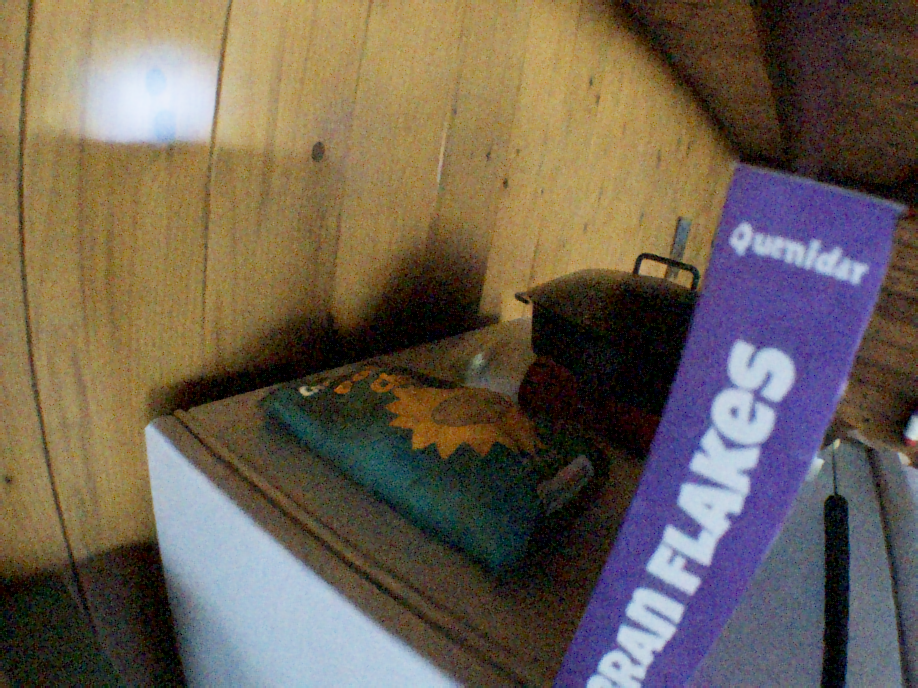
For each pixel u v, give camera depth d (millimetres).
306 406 474
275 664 395
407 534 385
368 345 777
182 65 424
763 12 613
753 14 704
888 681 266
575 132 1076
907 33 710
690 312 639
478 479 368
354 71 583
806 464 168
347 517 392
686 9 1019
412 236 774
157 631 607
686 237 2230
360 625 304
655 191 1670
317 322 681
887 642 303
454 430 406
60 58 337
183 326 524
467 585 343
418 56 653
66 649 378
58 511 461
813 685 270
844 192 149
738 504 186
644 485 213
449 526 363
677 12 1054
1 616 383
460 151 794
